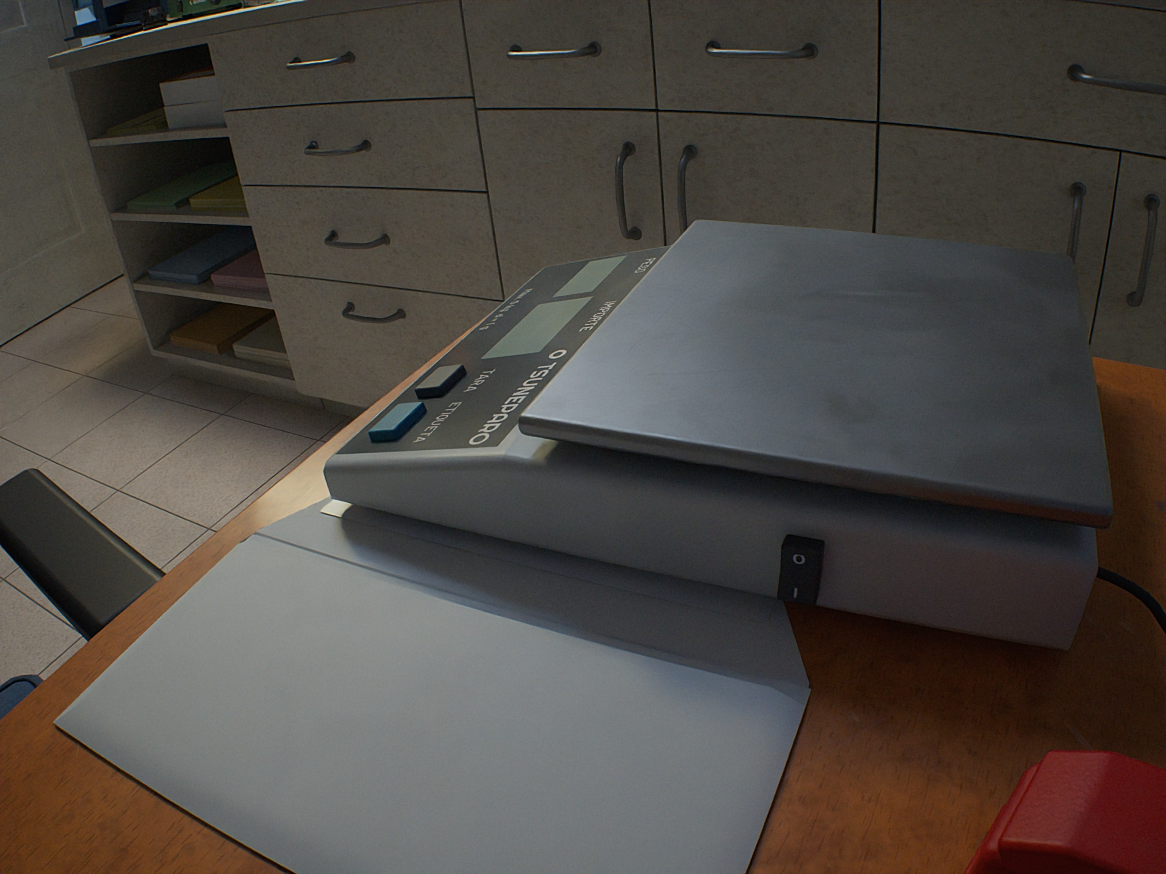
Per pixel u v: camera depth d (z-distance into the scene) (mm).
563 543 287
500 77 1208
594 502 270
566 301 398
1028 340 282
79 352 2421
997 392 256
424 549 310
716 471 260
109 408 2074
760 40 1007
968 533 224
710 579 268
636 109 1150
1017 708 222
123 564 445
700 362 290
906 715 227
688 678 241
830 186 1068
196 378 2151
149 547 1557
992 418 244
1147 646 231
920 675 238
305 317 1705
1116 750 203
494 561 301
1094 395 249
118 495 1722
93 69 1765
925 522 230
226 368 1981
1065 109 872
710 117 1095
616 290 389
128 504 1689
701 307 326
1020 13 840
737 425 255
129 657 264
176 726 238
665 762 217
